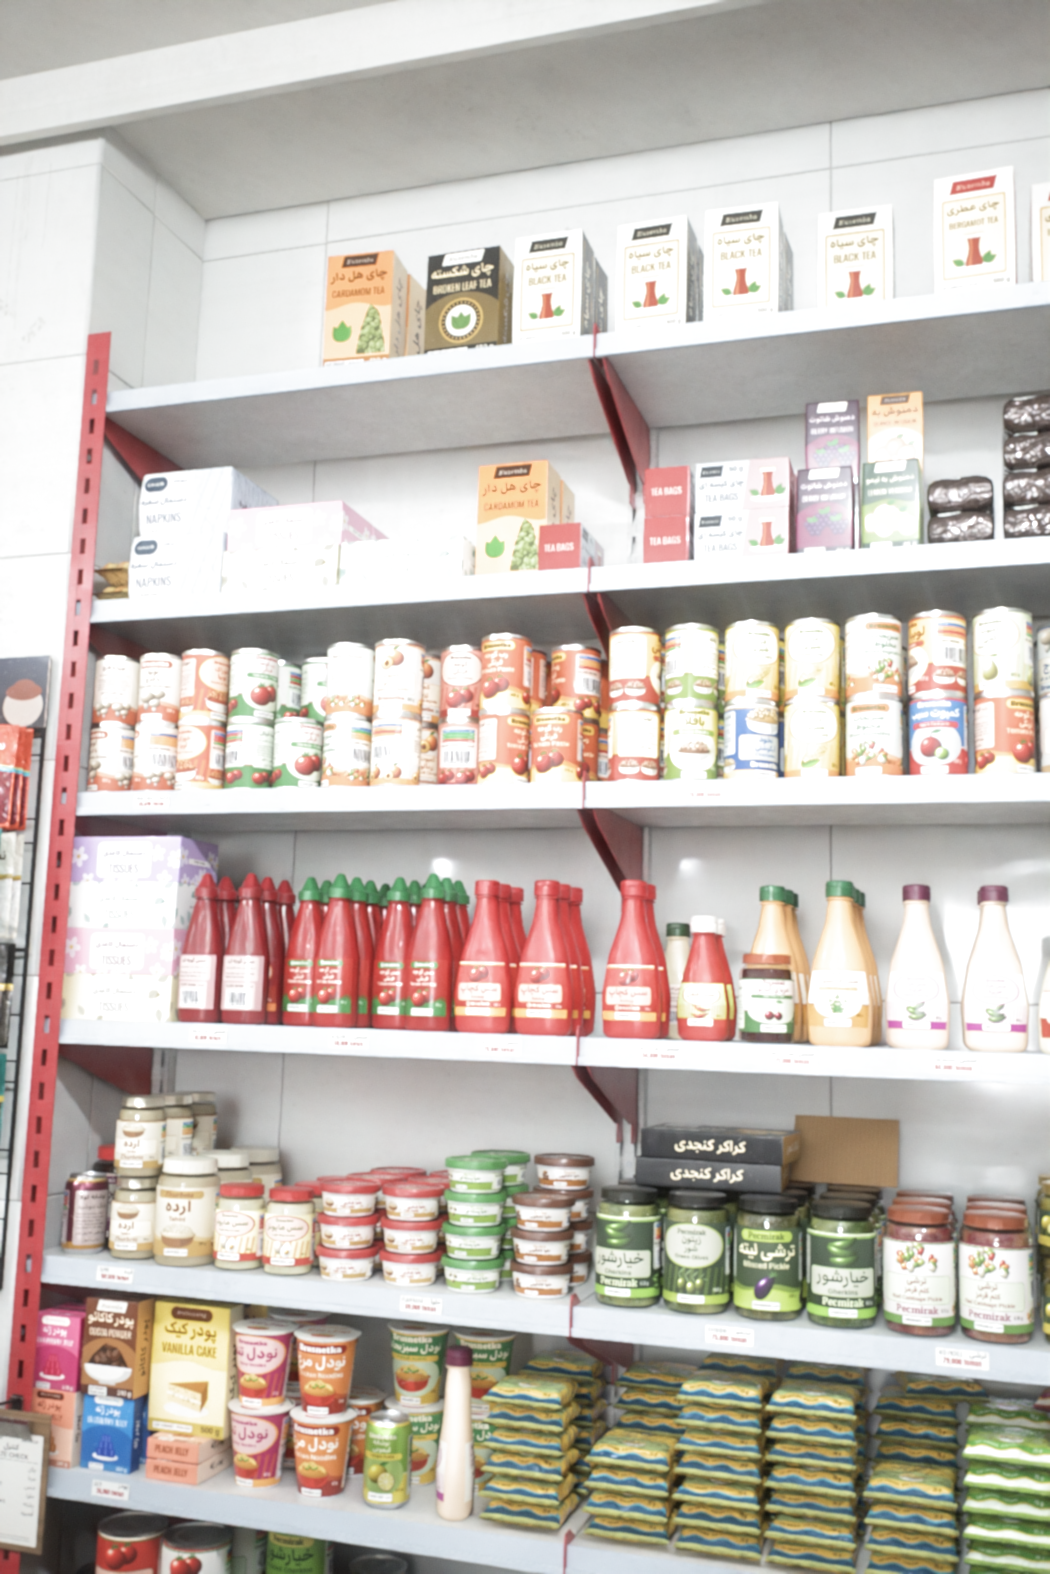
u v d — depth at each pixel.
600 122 2.380
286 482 2.583
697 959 1.977
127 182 2.472
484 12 2.175
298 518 2.216
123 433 2.415
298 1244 2.046
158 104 2.308
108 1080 2.346
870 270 2.034
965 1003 1.877
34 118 2.383
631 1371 2.041
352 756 2.132
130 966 2.187
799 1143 2.022
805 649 1.941
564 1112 2.262
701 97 2.307
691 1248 1.869
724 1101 2.188
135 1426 2.089
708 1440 1.842
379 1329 2.304
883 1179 2.053
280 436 2.433
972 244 1.944
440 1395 2.258
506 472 2.161
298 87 2.249
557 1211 1.950
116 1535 2.063
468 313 2.171
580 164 2.493
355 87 2.308
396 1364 2.090
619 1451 1.878
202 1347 2.095
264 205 2.660
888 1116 2.112
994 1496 1.735
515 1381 1.960
